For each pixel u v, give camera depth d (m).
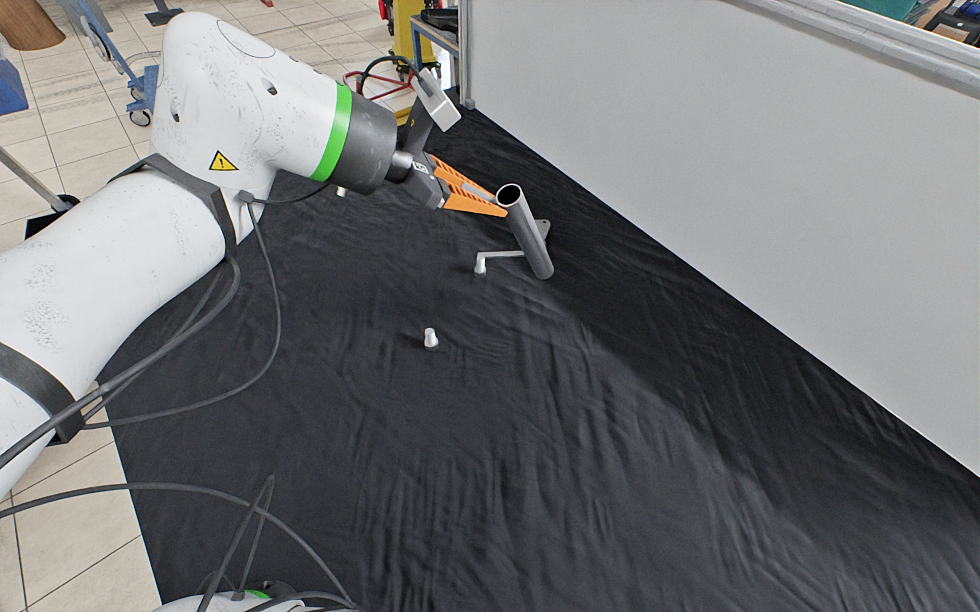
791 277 0.869
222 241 0.380
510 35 1.147
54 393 0.232
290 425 0.760
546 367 0.863
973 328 0.673
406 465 0.730
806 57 0.663
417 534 0.668
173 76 0.306
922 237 0.664
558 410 0.808
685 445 0.782
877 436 0.816
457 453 0.748
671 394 0.843
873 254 0.730
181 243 0.334
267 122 0.337
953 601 0.658
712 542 0.687
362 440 0.751
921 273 0.690
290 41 3.461
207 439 0.736
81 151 2.450
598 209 1.173
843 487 0.753
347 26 3.703
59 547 1.298
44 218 1.536
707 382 0.865
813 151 0.722
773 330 0.956
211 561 0.630
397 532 0.668
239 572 0.624
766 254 0.887
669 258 1.074
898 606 0.649
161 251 0.318
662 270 1.047
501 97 1.315
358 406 0.789
